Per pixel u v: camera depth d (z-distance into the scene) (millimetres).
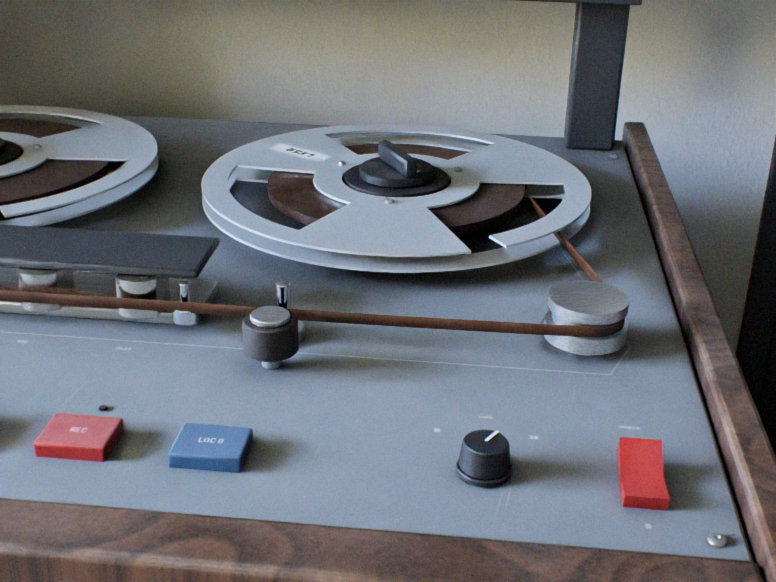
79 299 566
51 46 1044
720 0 957
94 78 1053
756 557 412
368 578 391
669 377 538
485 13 985
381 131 840
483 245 691
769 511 419
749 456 454
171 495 440
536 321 593
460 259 634
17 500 429
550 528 425
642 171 799
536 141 901
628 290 632
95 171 743
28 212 665
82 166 753
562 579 392
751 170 1020
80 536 409
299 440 479
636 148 849
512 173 750
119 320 584
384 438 482
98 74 1051
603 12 833
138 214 729
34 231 608
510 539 419
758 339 1081
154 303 562
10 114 943
